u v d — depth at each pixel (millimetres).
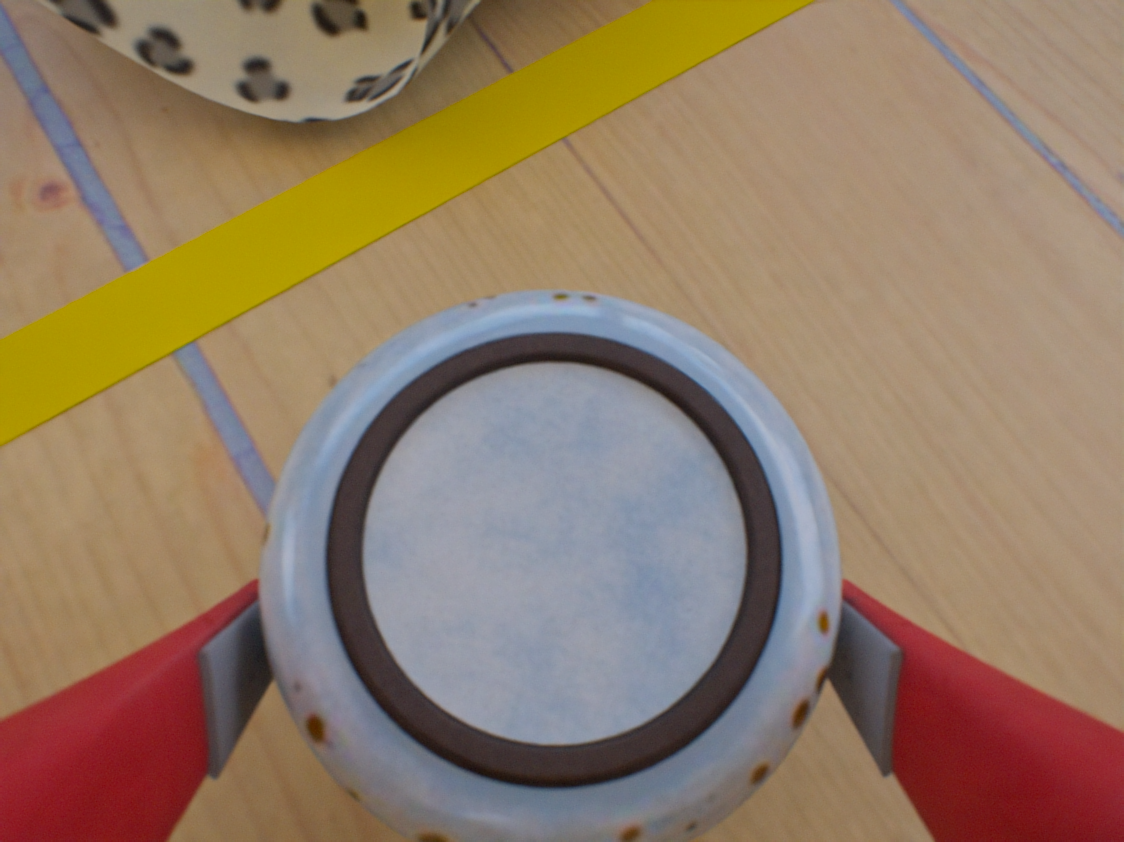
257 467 125
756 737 79
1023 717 64
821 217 144
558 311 93
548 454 86
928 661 77
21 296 133
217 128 145
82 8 125
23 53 148
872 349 136
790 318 137
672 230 142
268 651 84
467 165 144
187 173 142
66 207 138
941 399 133
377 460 84
